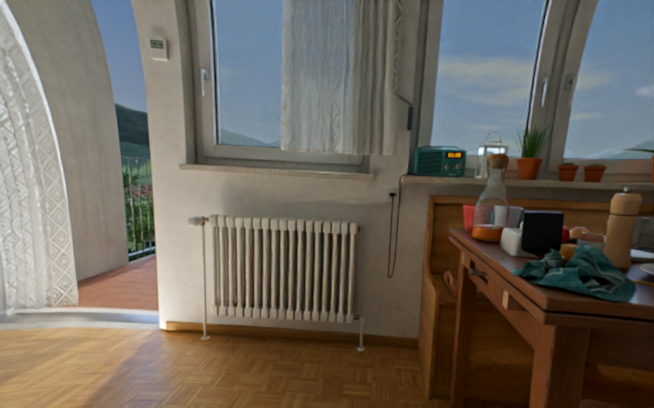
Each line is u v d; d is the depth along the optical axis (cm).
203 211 187.8
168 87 178.3
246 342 190.4
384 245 184.0
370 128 184.2
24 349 184.5
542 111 175.4
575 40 169.7
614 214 79.8
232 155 189.8
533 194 174.5
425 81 176.8
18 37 201.9
